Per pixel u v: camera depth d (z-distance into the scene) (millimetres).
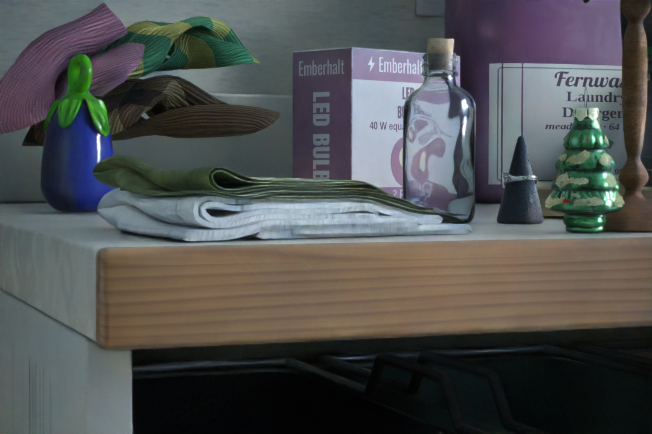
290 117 1210
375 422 973
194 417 1094
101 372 582
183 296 562
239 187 626
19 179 1130
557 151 1143
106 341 552
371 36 1257
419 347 1285
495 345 1313
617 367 1117
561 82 1142
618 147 1162
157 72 1189
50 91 975
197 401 1095
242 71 1215
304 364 1104
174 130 1018
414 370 909
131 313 555
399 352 1177
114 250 553
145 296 557
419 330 600
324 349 1252
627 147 714
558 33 1140
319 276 583
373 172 1073
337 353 1256
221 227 604
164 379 1085
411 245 599
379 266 592
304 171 1091
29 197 1133
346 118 1058
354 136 1057
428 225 654
